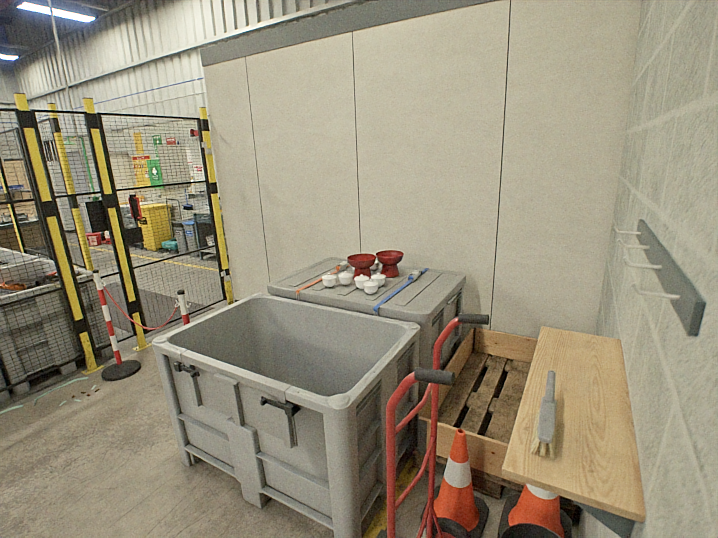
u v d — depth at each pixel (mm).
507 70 2379
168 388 1962
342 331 2236
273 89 3328
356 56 2859
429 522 1508
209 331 2208
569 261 2510
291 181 3512
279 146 3470
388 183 3023
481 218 2728
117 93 7775
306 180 3422
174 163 3627
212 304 4197
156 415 2573
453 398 2419
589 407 994
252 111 3516
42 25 8563
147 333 3824
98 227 3106
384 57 2754
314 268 2997
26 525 1763
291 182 3516
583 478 777
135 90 7423
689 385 575
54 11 6302
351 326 2192
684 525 499
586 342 1329
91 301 3211
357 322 2163
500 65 2392
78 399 2767
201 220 6348
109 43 7491
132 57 7244
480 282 2865
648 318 940
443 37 2514
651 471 704
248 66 3396
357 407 1469
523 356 2792
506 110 2449
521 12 2251
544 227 2531
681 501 527
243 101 3538
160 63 6843
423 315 2071
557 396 1046
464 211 2777
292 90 3232
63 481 2028
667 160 948
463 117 2596
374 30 2734
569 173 2367
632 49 2035
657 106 1178
